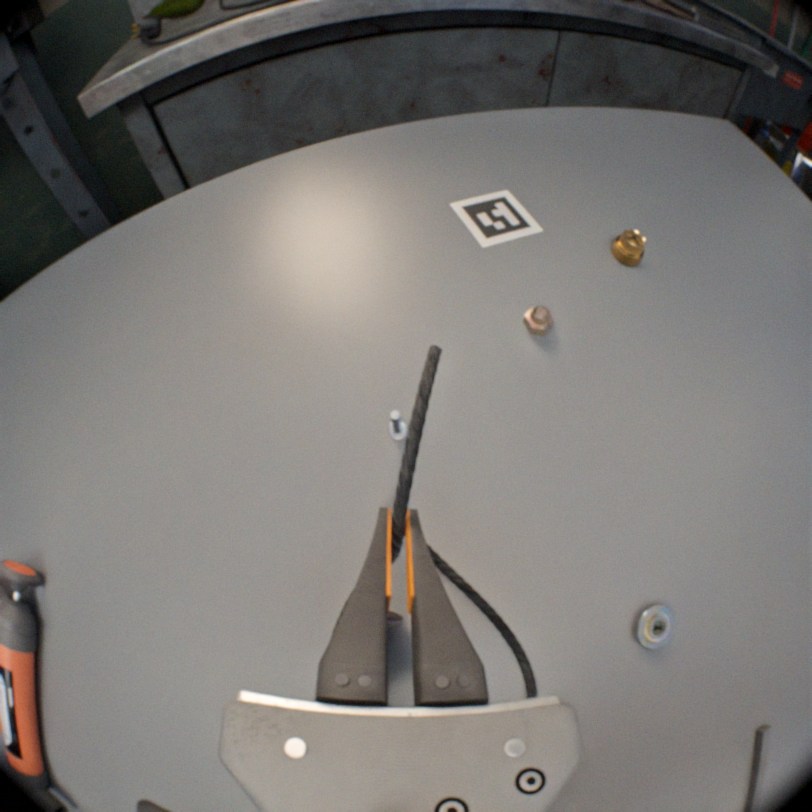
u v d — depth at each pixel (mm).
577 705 179
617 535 221
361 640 108
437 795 62
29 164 689
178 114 421
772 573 197
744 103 735
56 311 315
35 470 244
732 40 454
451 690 94
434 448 249
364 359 275
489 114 414
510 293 295
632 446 244
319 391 267
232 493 239
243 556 223
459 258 311
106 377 278
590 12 404
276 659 197
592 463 241
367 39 431
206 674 190
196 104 422
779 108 749
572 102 632
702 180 374
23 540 218
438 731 79
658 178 367
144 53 315
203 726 174
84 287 325
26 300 330
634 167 373
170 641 198
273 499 238
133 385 274
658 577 208
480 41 476
